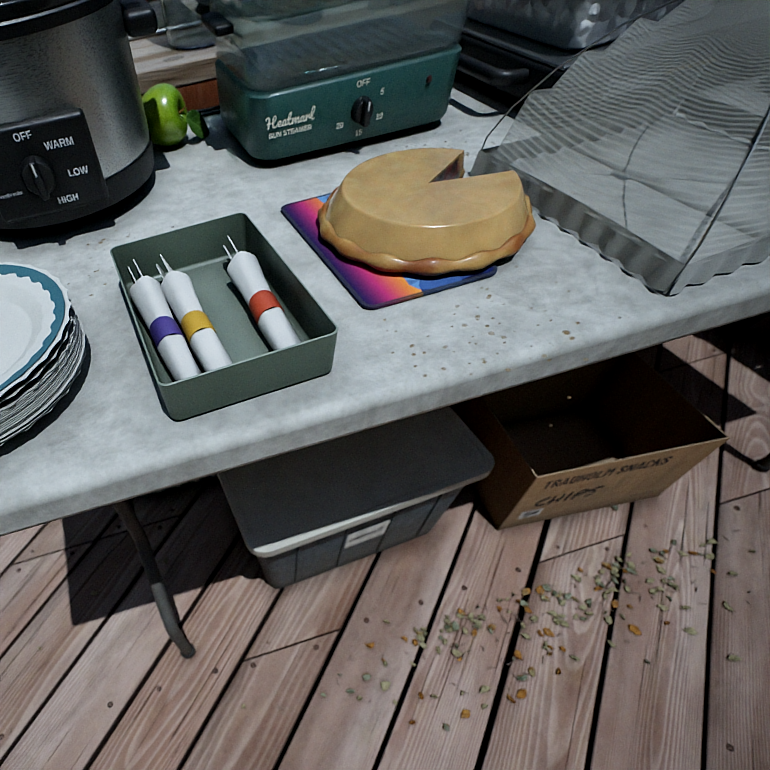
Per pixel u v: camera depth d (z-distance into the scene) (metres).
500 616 0.987
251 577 1.096
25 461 0.379
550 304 0.426
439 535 1.108
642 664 0.908
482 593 1.019
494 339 0.407
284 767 0.869
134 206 0.624
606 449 1.190
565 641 0.945
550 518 1.098
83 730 0.940
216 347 0.399
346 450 0.920
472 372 0.393
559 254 0.468
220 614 1.052
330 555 0.991
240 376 0.367
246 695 0.949
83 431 0.392
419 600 1.024
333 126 0.623
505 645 0.953
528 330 0.409
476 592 1.022
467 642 0.964
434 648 0.964
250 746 0.895
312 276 0.488
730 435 1.185
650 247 0.418
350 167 0.627
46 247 0.583
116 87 0.525
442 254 0.446
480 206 0.449
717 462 1.145
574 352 0.406
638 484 1.030
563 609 0.981
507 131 0.640
